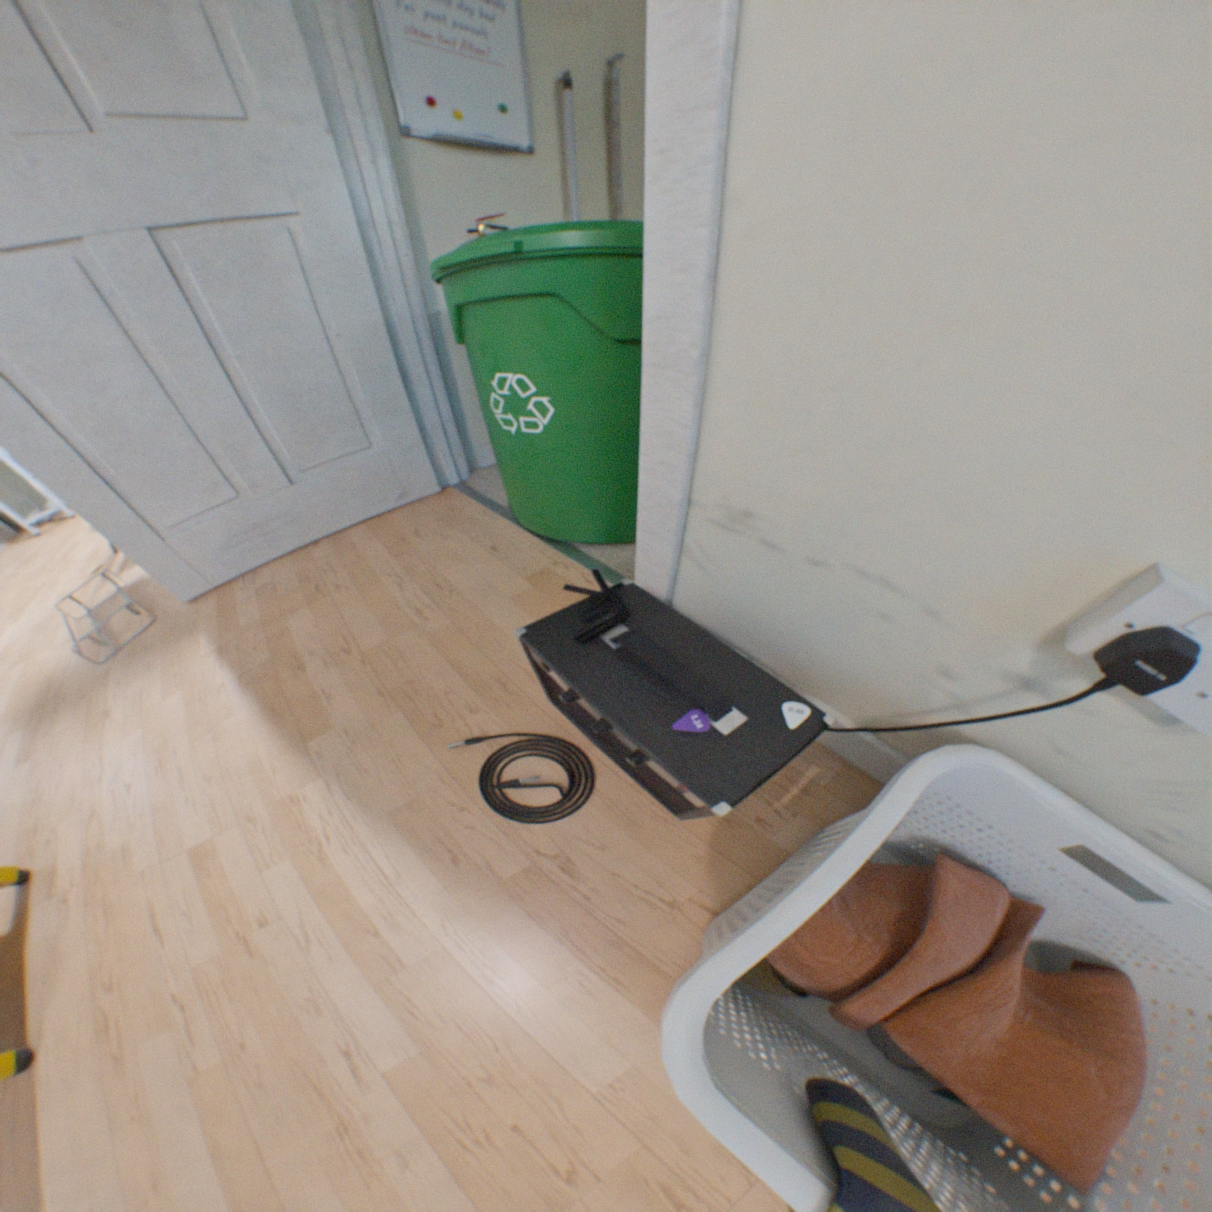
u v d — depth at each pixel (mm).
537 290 392
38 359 282
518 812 455
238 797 431
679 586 566
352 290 547
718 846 417
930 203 101
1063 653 211
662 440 380
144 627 700
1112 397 112
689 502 437
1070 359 116
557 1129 146
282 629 706
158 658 631
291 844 389
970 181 83
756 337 243
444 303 755
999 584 231
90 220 205
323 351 619
